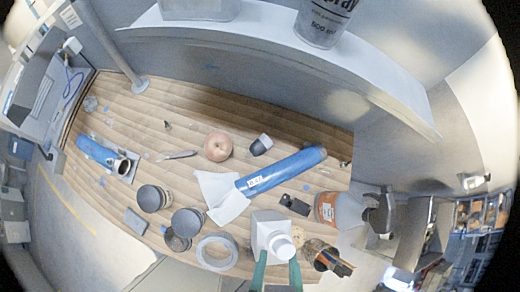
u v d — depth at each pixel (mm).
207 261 333
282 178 394
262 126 489
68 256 722
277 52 152
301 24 151
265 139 427
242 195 369
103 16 222
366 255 1132
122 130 448
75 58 447
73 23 204
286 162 407
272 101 503
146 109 477
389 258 651
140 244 1045
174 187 417
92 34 285
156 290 236
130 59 430
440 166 446
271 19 179
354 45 184
